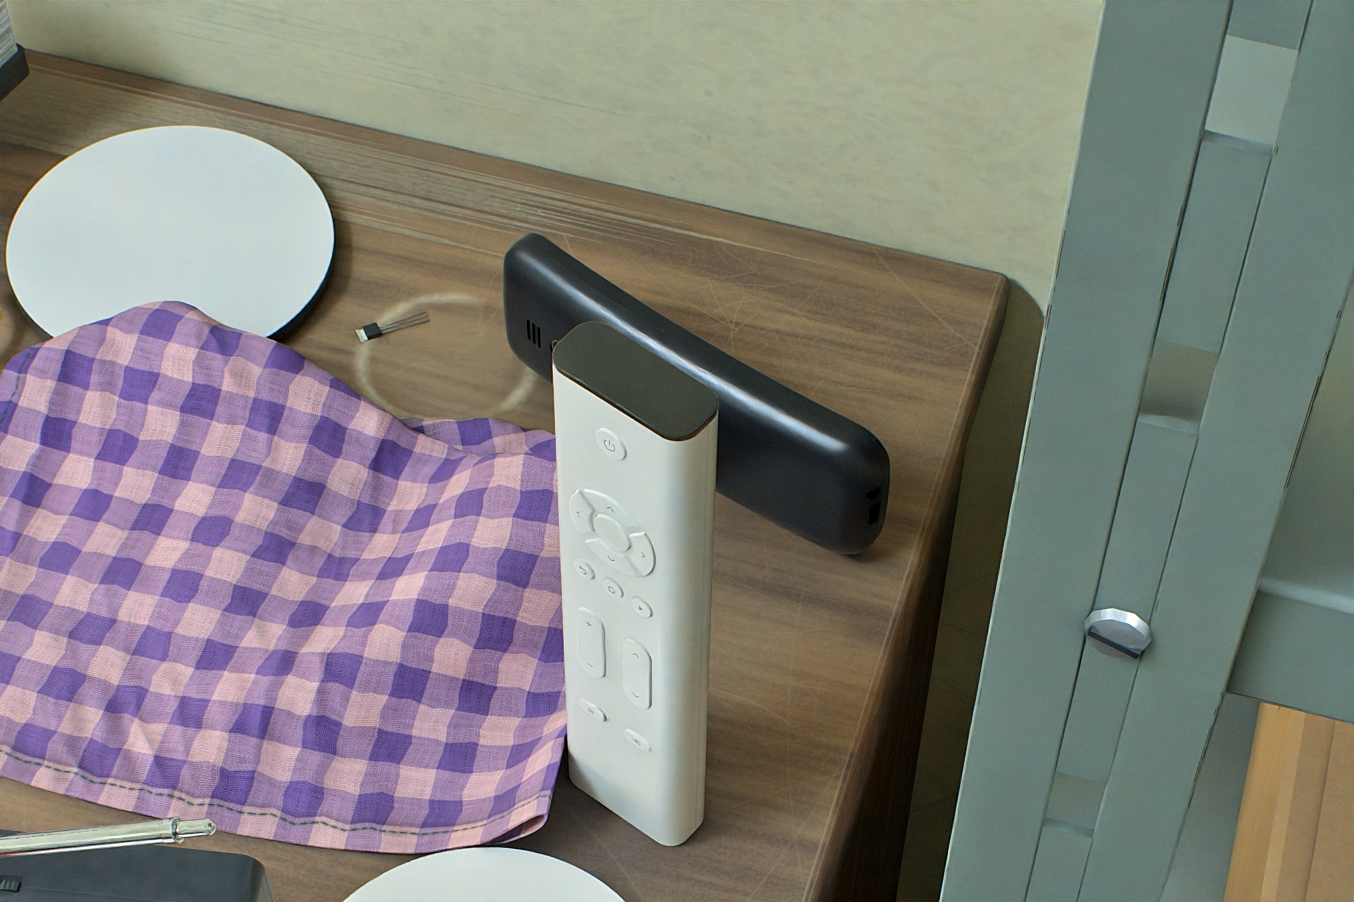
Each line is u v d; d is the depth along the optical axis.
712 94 0.874
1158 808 0.442
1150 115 0.327
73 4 0.919
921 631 0.980
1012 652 0.419
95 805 0.782
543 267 0.826
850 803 0.799
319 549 0.822
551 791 0.765
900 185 0.883
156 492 0.830
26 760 0.787
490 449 0.844
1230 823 0.828
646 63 0.871
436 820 0.779
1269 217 0.335
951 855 0.469
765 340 0.878
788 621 0.822
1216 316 0.351
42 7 0.925
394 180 0.910
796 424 0.798
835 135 0.873
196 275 0.876
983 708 0.433
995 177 0.869
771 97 0.868
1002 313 0.894
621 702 0.735
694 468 0.643
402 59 0.898
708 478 0.652
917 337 0.881
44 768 0.786
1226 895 0.800
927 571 0.939
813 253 0.898
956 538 1.018
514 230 0.900
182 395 0.831
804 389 0.868
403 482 0.834
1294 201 0.332
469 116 0.911
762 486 0.820
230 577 0.813
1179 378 0.415
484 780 0.785
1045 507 0.390
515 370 0.869
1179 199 0.337
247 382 0.827
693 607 0.689
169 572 0.815
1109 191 0.339
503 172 0.913
